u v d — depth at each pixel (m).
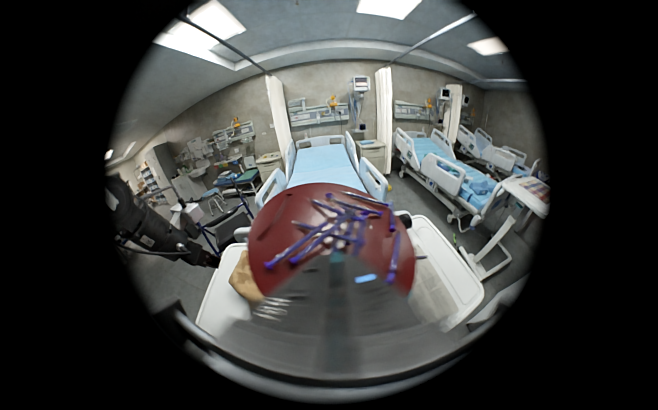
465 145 1.847
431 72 1.692
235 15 0.437
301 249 0.146
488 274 0.474
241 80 1.709
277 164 2.104
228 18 0.434
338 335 0.061
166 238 0.089
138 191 1.966
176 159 2.213
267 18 0.621
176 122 1.803
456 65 1.216
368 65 1.740
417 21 0.624
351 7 0.604
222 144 2.186
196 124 1.955
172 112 1.427
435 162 1.245
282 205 0.205
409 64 1.667
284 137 1.940
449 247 0.298
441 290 0.199
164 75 0.508
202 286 0.792
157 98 0.735
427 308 0.175
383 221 0.213
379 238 0.179
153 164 1.745
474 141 1.594
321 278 0.060
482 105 1.869
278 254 0.133
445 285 0.205
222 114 1.971
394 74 1.802
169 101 1.023
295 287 0.051
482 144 1.757
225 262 0.348
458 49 0.822
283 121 1.891
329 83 1.910
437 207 1.535
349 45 1.264
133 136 0.950
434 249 0.313
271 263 0.114
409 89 1.933
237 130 2.131
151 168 1.783
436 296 0.191
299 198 0.229
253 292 0.244
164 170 1.936
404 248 0.166
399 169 2.790
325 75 1.834
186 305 0.535
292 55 1.370
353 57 1.637
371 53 1.457
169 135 1.905
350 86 1.946
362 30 0.998
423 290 0.219
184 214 0.127
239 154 2.424
